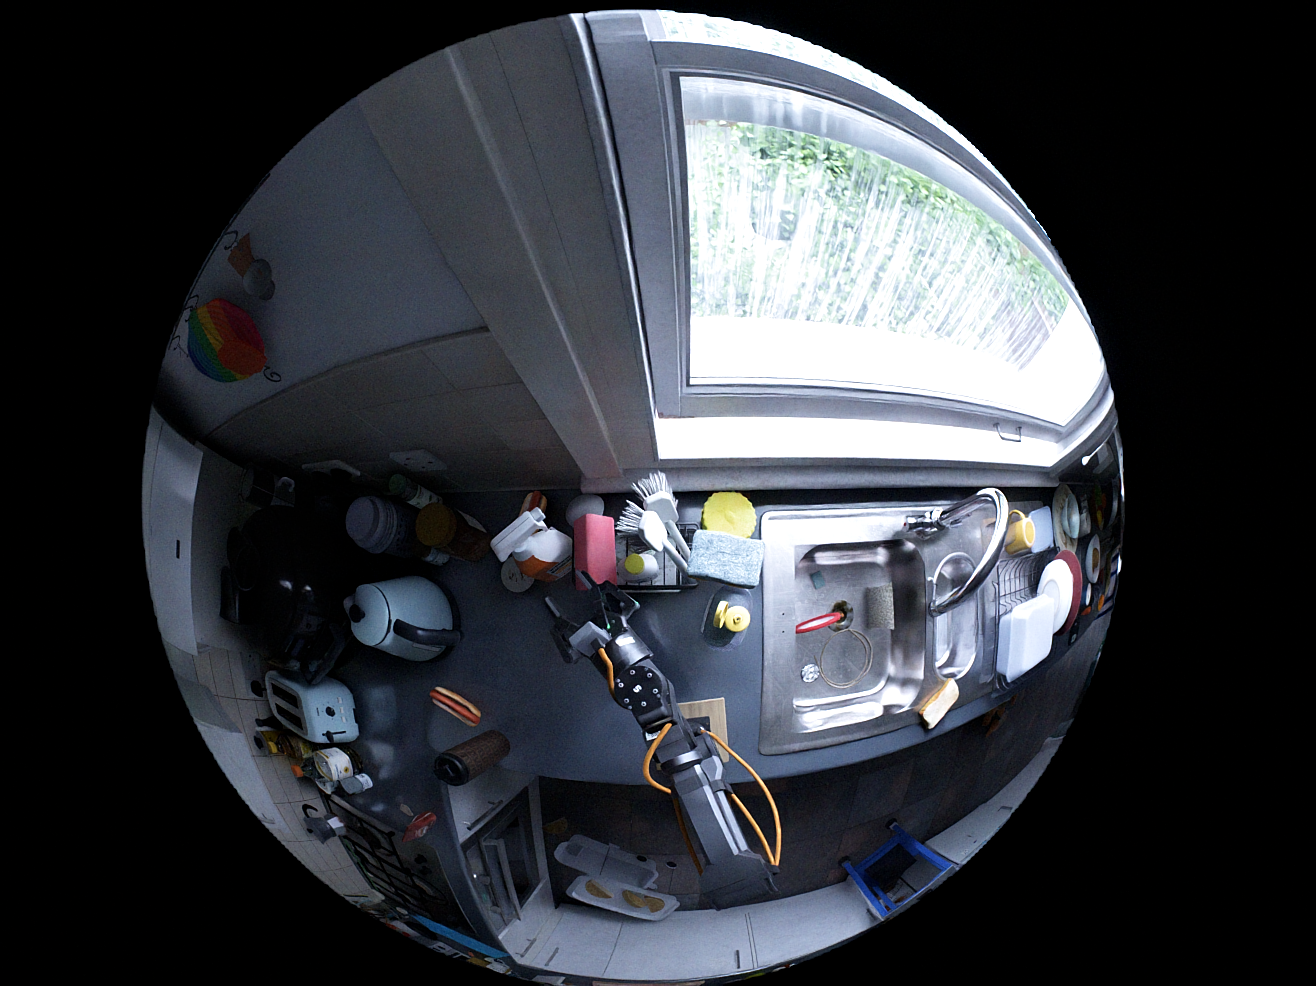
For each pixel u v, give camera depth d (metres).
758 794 1.373
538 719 0.736
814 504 0.792
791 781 1.372
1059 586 0.480
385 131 0.107
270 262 0.184
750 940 0.690
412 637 0.610
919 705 0.638
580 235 0.263
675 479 0.758
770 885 0.279
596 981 0.329
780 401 0.588
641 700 0.448
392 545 0.771
